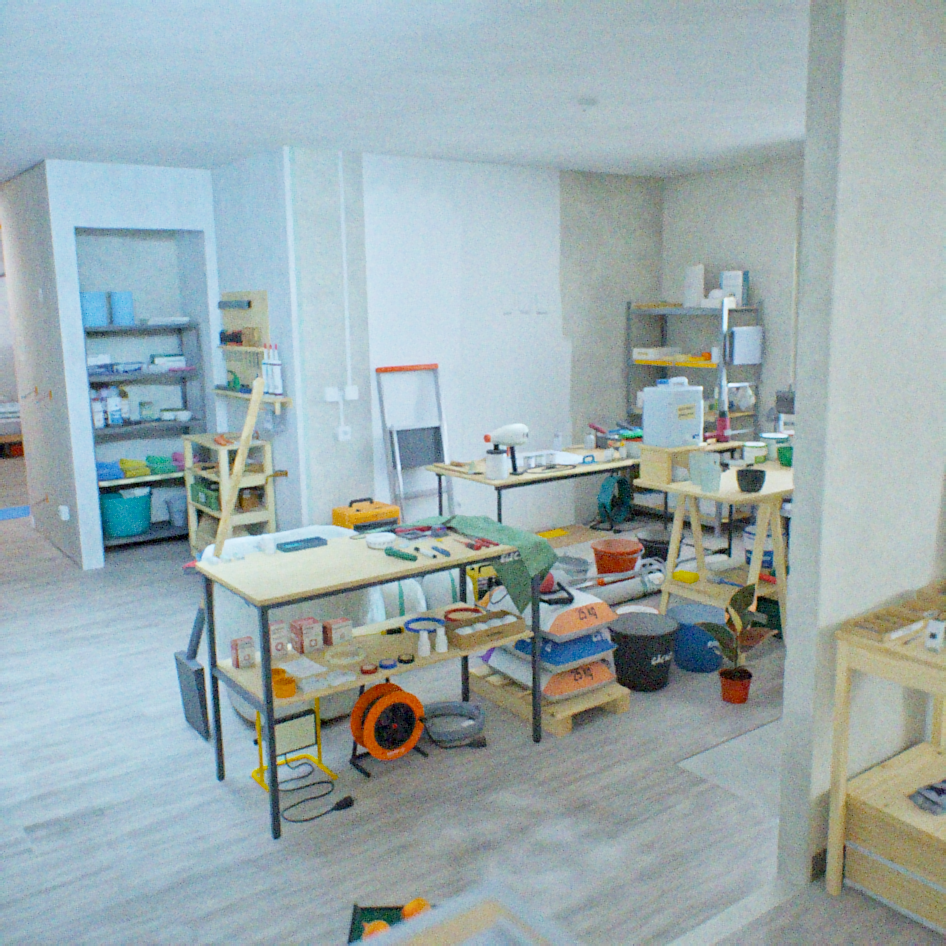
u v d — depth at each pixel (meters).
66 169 5.660
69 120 4.451
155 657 4.489
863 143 2.364
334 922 2.542
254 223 5.713
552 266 6.527
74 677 4.266
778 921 2.509
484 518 3.583
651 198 6.996
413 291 5.900
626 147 5.591
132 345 6.561
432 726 3.701
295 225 5.388
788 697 2.618
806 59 3.577
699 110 4.519
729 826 2.962
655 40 3.268
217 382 6.372
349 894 2.661
